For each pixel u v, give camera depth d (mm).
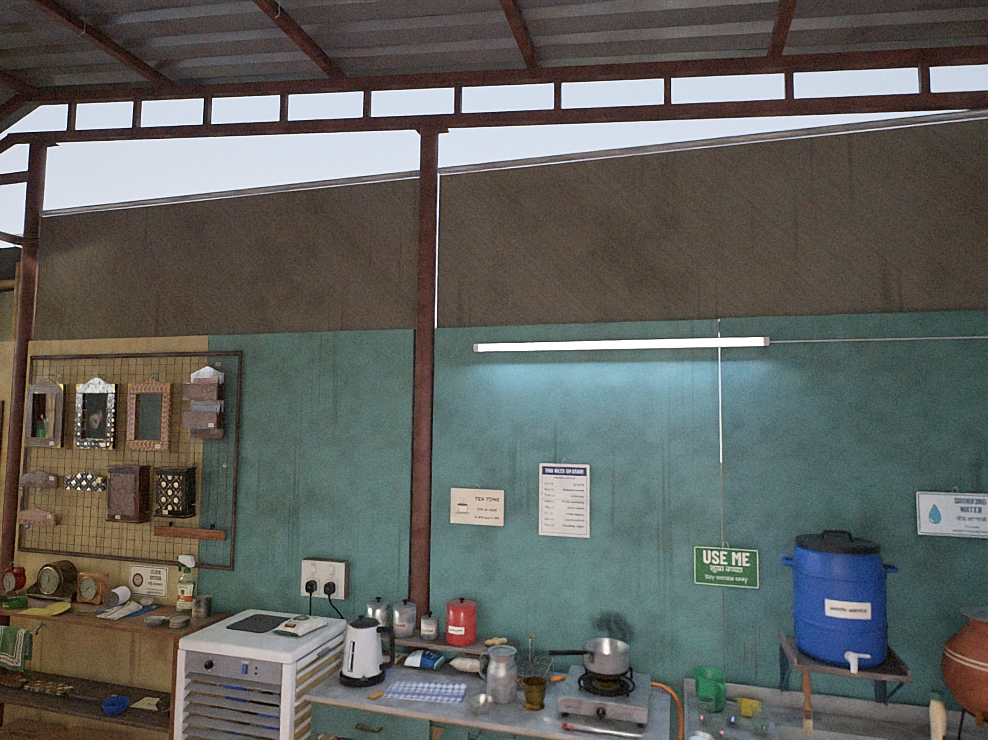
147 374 3325
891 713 2238
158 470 3132
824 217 2482
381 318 2990
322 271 3099
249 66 3223
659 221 2664
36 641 3400
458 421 2819
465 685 2410
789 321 2467
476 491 2755
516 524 2710
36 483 3420
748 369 2495
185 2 2722
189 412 3126
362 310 3022
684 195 2639
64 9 2861
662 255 2651
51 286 3597
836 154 2488
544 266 2788
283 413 3075
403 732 2233
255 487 3088
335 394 3003
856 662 1982
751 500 2457
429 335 2879
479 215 2887
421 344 2872
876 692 2252
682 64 2654
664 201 2663
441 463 2827
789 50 2631
